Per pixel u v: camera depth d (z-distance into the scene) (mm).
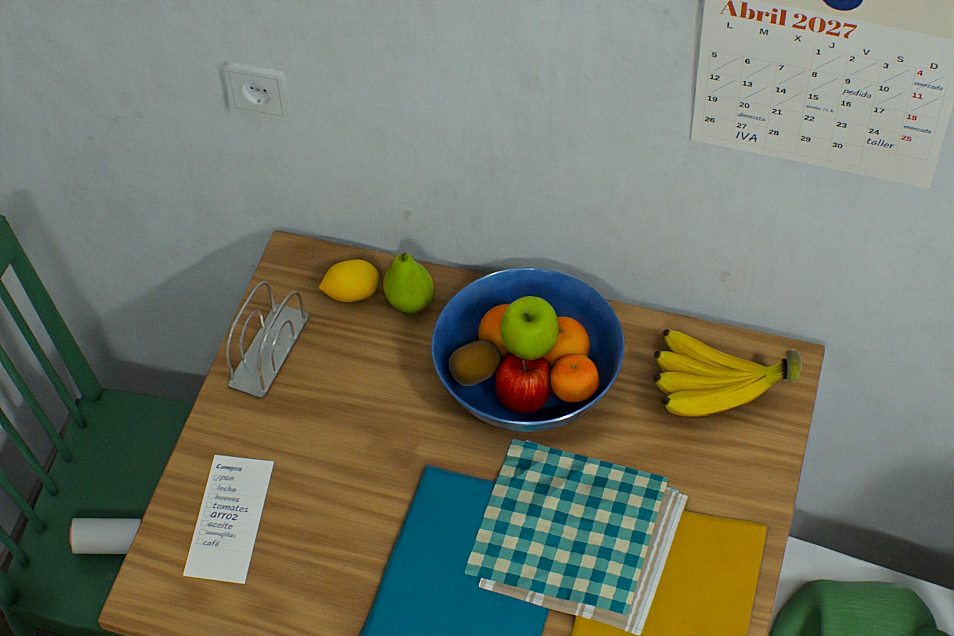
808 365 2163
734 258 2142
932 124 1841
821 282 2130
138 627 1951
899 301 2115
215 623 1953
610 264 2226
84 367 2446
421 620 1946
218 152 2268
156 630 1948
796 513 2597
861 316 2162
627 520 2017
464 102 2049
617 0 1839
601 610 1944
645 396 2139
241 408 2141
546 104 2010
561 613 1954
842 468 2459
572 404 2111
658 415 2121
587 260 2233
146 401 2502
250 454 2098
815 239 2067
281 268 2281
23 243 2601
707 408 2087
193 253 2486
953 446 2335
